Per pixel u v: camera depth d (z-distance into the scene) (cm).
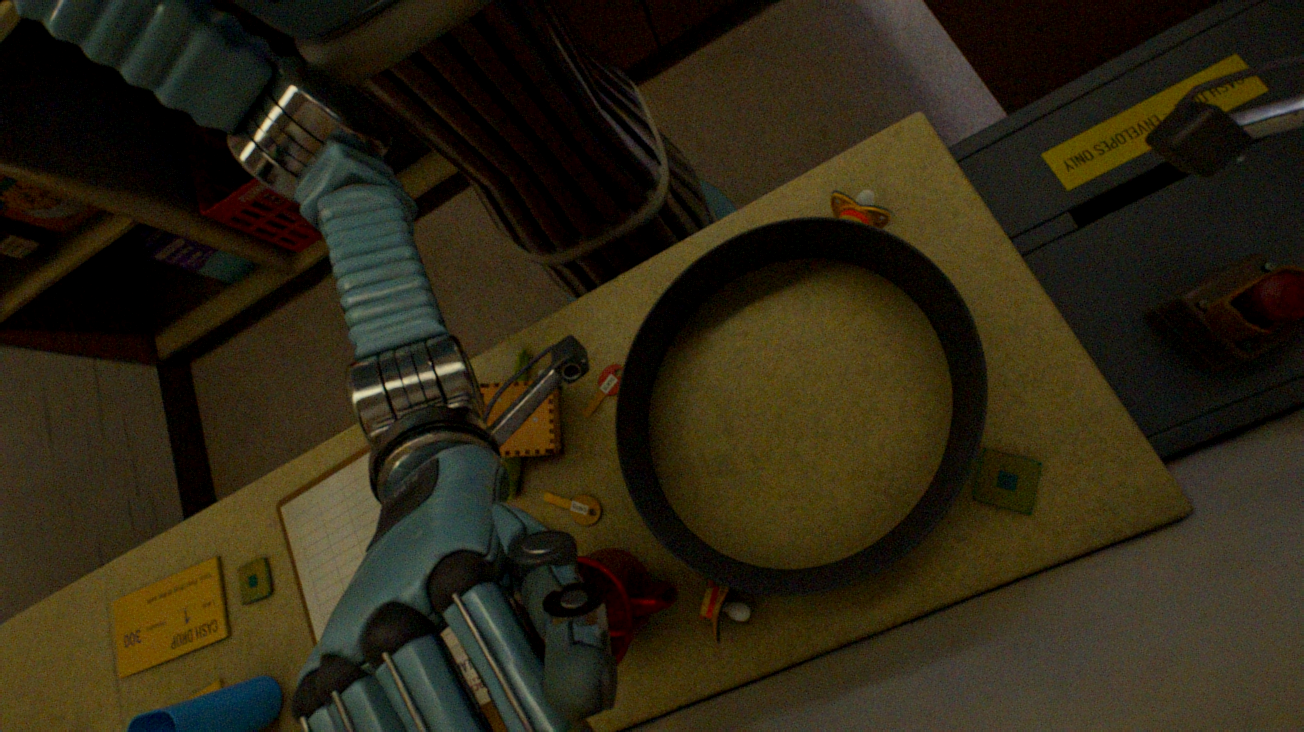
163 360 181.5
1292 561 27.2
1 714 65.5
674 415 47.4
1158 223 53.1
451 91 53.9
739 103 148.3
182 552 60.8
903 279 42.2
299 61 42.0
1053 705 24.4
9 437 140.4
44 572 134.9
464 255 166.2
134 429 167.7
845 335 44.4
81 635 63.2
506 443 45.3
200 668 57.7
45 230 138.4
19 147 112.2
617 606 45.8
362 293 34.3
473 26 46.1
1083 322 53.6
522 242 79.8
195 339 178.5
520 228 74.4
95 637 62.5
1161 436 50.5
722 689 43.0
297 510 56.7
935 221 43.7
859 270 44.8
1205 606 26.7
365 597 16.5
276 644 55.4
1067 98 57.1
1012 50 106.1
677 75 155.0
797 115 143.1
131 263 187.0
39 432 146.6
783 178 141.6
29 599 130.2
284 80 39.5
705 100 151.3
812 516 43.0
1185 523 37.0
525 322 156.6
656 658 44.7
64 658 63.4
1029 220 56.4
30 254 137.7
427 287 36.2
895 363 43.0
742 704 40.3
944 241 43.3
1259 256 46.0
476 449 24.7
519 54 50.5
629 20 133.9
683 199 89.0
